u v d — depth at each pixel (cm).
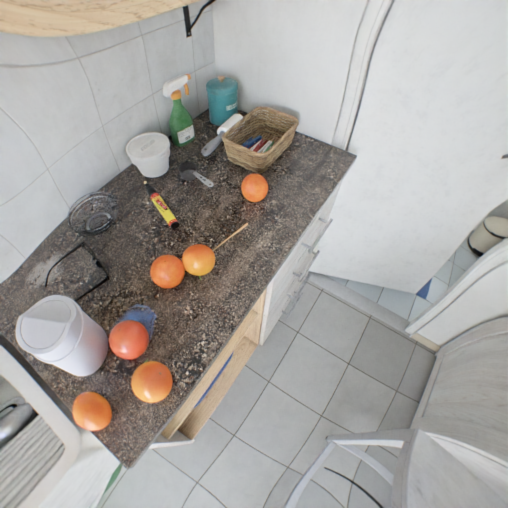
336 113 88.3
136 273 69.0
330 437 116.9
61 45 55.2
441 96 73.1
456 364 110.9
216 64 98.9
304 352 146.7
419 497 49.1
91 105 66.9
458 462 52.0
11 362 57.5
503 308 98.0
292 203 82.0
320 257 157.2
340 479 112.0
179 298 65.4
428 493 49.5
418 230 122.1
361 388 136.5
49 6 36.1
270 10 72.3
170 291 66.4
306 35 72.6
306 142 97.8
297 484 102.2
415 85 72.6
